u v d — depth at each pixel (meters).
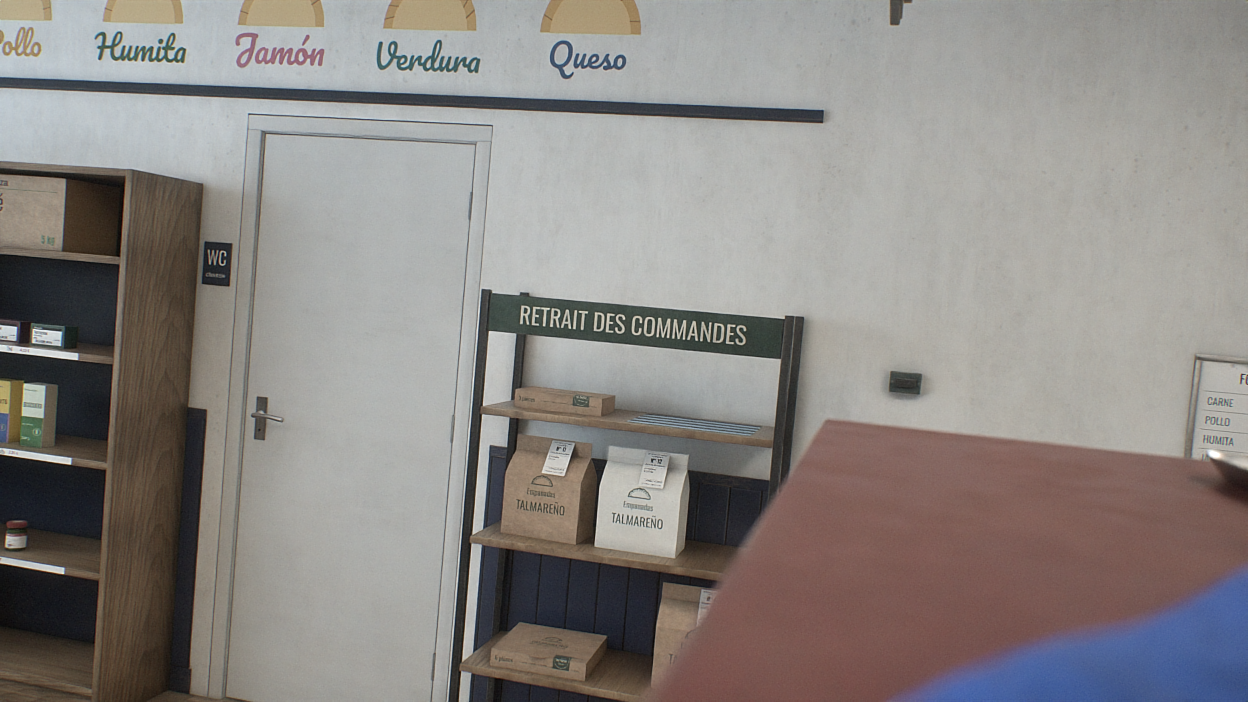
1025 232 2.984
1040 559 0.408
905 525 0.453
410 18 3.430
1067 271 2.960
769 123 3.154
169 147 3.664
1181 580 0.393
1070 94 2.947
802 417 3.150
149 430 3.481
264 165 3.592
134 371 3.384
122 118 3.708
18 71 3.811
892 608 0.319
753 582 0.336
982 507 0.517
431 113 3.421
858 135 3.091
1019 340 2.995
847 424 0.867
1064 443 2.972
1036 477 0.643
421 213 3.454
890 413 3.087
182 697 3.656
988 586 0.357
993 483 0.602
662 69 3.230
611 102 3.250
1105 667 0.178
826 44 3.108
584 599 3.325
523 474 3.091
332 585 3.565
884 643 0.284
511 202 3.360
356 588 3.543
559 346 3.331
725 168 3.190
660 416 3.162
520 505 3.092
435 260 3.446
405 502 3.492
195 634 3.682
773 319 2.811
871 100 3.080
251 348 3.621
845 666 0.262
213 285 3.633
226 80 3.603
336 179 3.527
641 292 3.262
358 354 3.522
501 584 3.360
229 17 3.595
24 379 3.817
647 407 3.266
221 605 3.654
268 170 3.589
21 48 3.806
